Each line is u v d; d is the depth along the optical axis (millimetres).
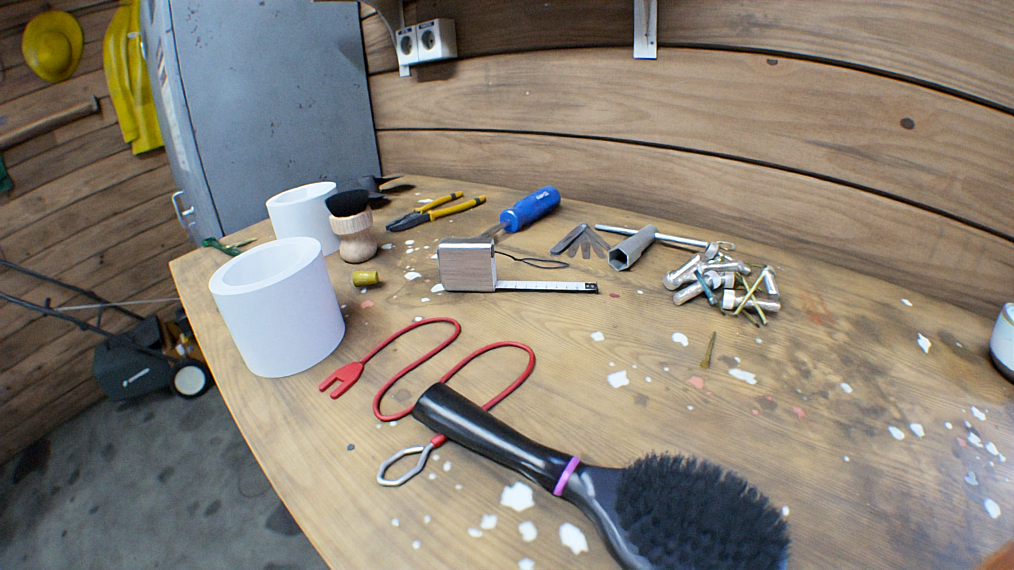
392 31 666
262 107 638
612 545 147
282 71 643
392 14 650
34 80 747
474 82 637
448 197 627
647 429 220
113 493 906
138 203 1348
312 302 274
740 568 123
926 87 240
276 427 230
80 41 848
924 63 225
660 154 495
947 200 263
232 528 903
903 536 119
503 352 294
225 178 625
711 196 474
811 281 354
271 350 261
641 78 460
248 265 295
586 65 500
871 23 247
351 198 410
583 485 169
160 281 1542
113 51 965
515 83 588
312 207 438
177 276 463
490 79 614
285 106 676
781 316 305
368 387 265
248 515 952
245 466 1115
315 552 877
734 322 305
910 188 292
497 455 192
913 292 316
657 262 408
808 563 129
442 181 761
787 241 427
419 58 636
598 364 275
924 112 248
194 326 343
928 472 144
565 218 536
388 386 263
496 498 188
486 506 184
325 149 785
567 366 276
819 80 319
